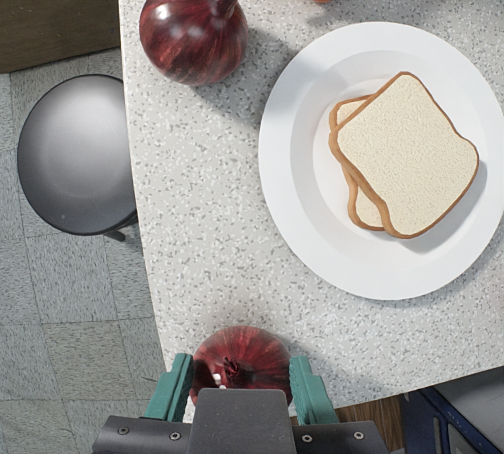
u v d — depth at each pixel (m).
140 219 0.248
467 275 0.258
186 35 0.171
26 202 0.970
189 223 0.249
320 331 0.258
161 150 0.244
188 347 0.257
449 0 0.239
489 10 0.240
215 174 0.247
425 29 0.240
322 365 0.261
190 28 0.169
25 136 0.520
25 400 1.025
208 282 0.253
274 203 0.233
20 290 0.992
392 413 0.887
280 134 0.230
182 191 0.247
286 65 0.241
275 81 0.242
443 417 0.376
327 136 0.245
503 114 0.248
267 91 0.243
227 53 0.188
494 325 0.263
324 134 0.245
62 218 0.534
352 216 0.238
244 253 0.252
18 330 1.003
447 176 0.222
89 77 0.515
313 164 0.246
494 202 0.238
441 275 0.241
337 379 0.262
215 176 0.247
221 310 0.255
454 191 0.223
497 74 0.245
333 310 0.257
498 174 0.236
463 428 0.336
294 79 0.227
